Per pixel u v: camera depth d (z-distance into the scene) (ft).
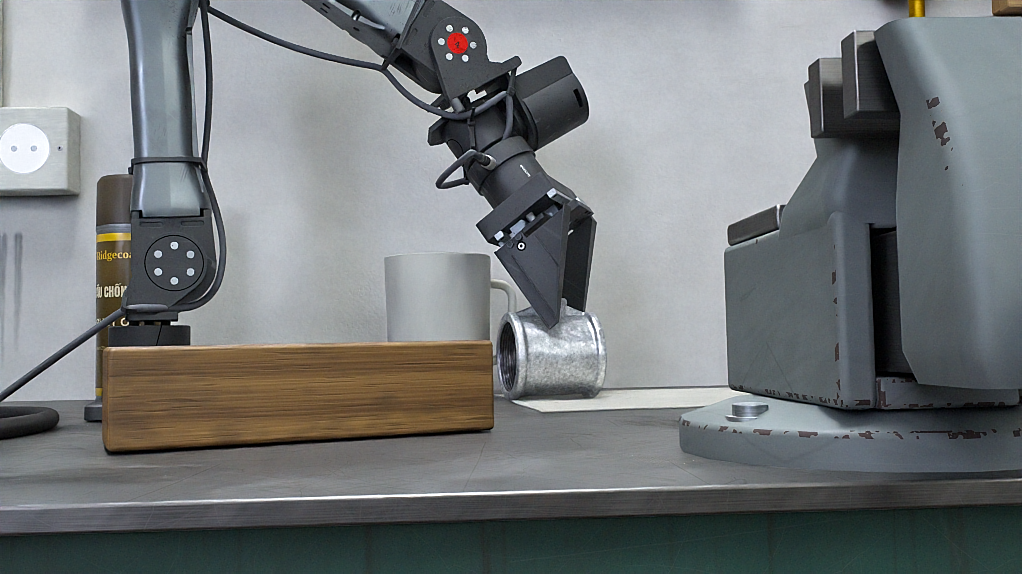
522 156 2.810
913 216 1.022
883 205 1.233
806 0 3.537
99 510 1.072
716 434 1.341
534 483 1.155
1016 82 0.996
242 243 3.373
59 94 3.369
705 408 1.489
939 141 0.977
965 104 0.980
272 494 1.110
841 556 1.296
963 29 1.020
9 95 3.359
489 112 2.852
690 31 3.506
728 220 3.472
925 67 1.008
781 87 3.512
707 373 3.435
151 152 2.529
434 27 2.771
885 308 1.214
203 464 1.408
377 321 3.383
